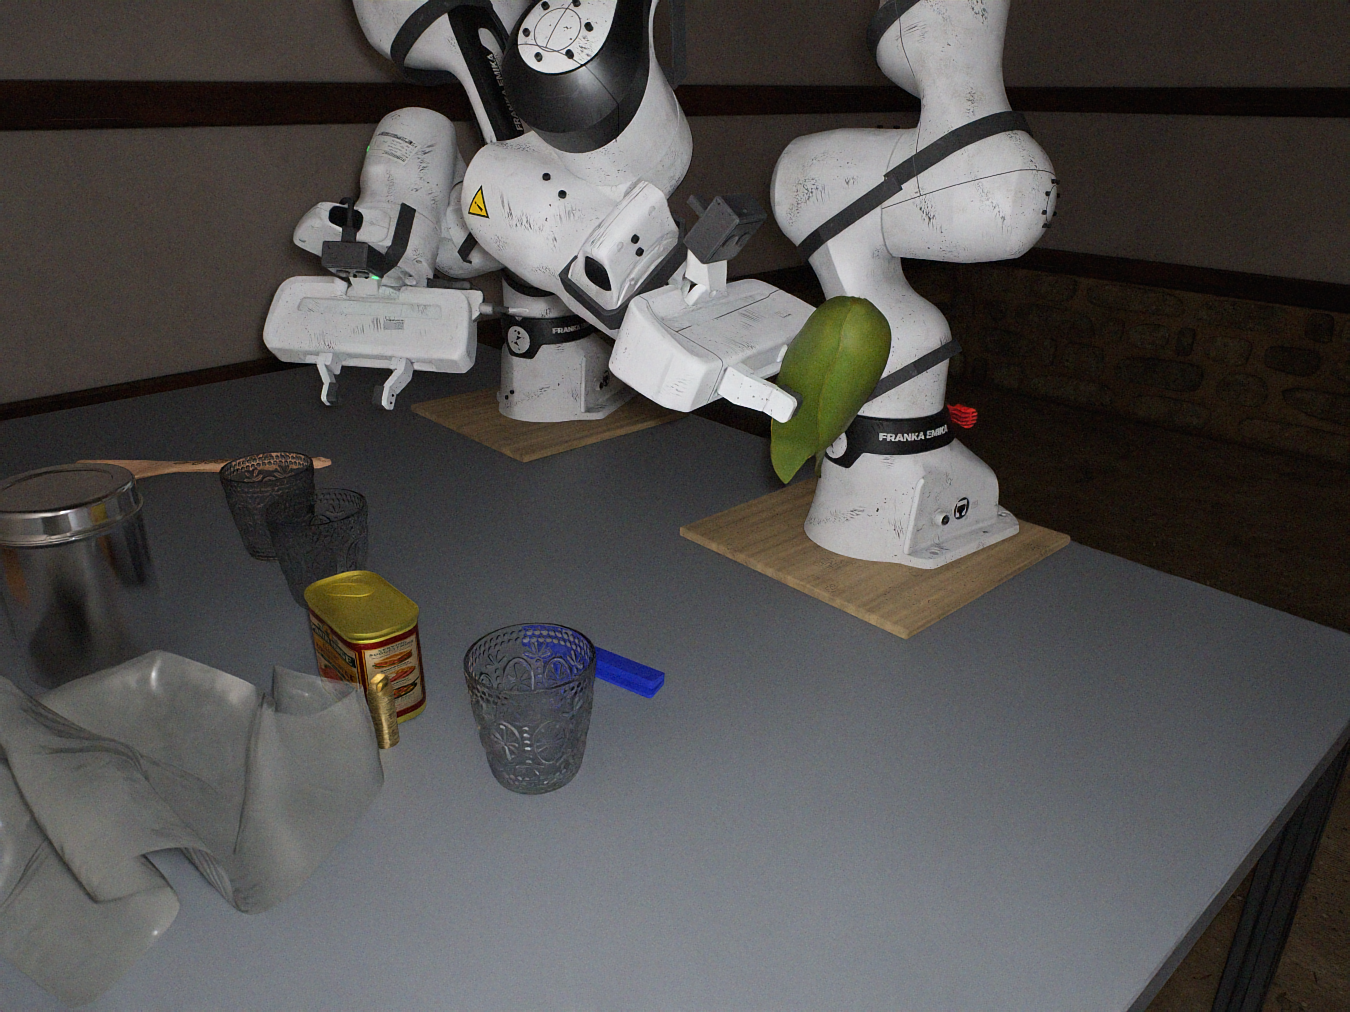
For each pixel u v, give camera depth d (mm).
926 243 839
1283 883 898
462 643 822
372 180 951
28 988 506
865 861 592
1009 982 512
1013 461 3598
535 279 726
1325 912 1630
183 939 536
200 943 533
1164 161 3715
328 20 2289
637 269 669
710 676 777
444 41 961
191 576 932
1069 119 3928
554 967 520
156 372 2256
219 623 851
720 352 619
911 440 908
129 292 2169
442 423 1346
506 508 1086
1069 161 3973
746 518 1037
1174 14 3558
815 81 3474
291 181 2338
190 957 525
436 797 644
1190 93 3576
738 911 556
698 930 543
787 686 765
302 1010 495
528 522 1051
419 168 953
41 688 758
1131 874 583
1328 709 739
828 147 862
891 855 597
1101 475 3471
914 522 925
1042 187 792
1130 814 631
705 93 3122
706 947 532
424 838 609
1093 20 3763
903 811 633
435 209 969
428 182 959
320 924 546
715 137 3226
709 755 685
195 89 2128
